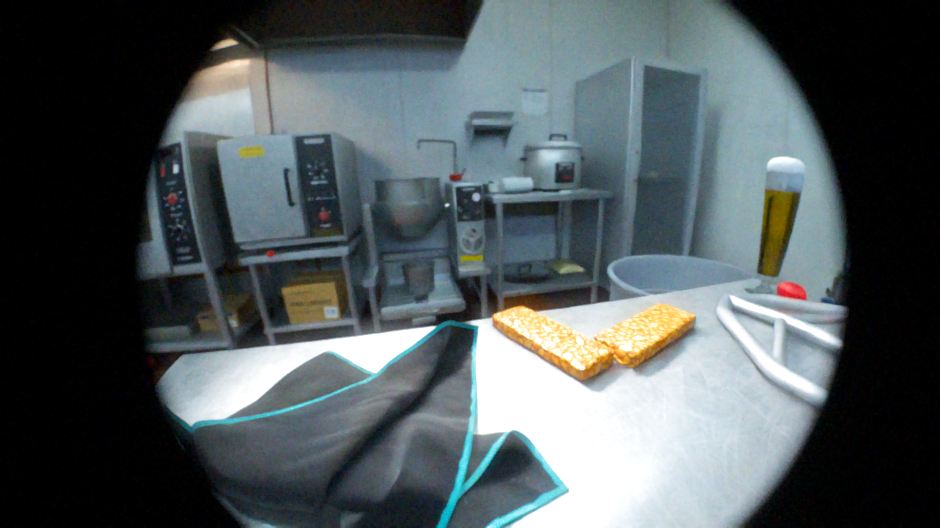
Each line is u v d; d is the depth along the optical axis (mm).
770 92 1798
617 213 2163
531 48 2358
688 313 312
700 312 343
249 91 1956
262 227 1577
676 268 1267
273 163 1503
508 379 245
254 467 137
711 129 2354
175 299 2204
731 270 1113
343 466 146
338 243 1868
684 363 254
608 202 2252
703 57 2280
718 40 2096
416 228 2000
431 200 1971
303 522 133
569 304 2517
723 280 1147
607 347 259
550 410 211
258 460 141
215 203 1541
